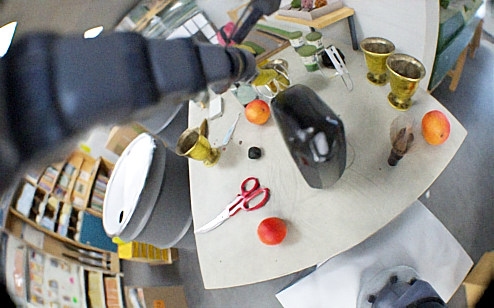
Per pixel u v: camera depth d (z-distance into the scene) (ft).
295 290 0.895
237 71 0.562
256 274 0.826
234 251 0.996
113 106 0.182
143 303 2.101
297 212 0.952
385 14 0.726
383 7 0.690
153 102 0.266
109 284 3.607
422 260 0.454
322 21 1.098
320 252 0.734
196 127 1.448
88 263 3.648
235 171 1.401
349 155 0.958
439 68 0.702
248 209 1.106
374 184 0.769
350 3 0.999
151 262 3.891
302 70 1.672
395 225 0.773
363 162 0.878
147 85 0.253
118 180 2.598
